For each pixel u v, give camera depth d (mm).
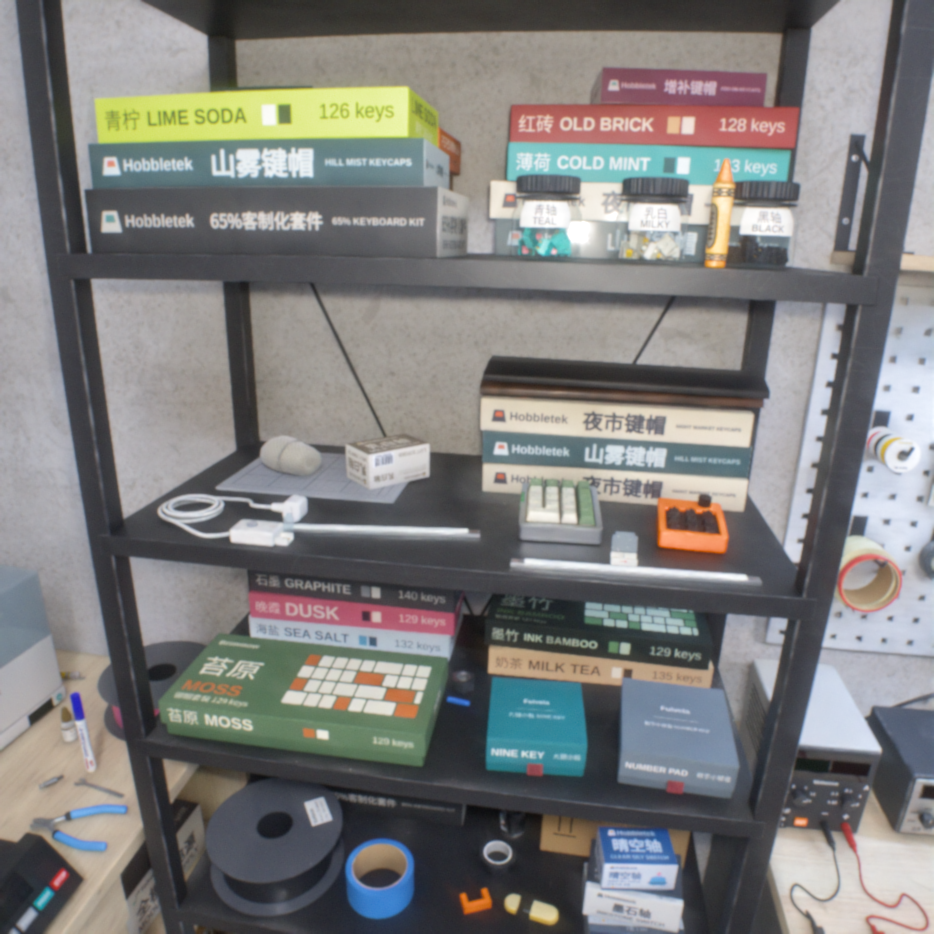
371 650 961
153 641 1309
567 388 888
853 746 877
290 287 1053
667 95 739
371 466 895
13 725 1074
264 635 1065
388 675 907
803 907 812
